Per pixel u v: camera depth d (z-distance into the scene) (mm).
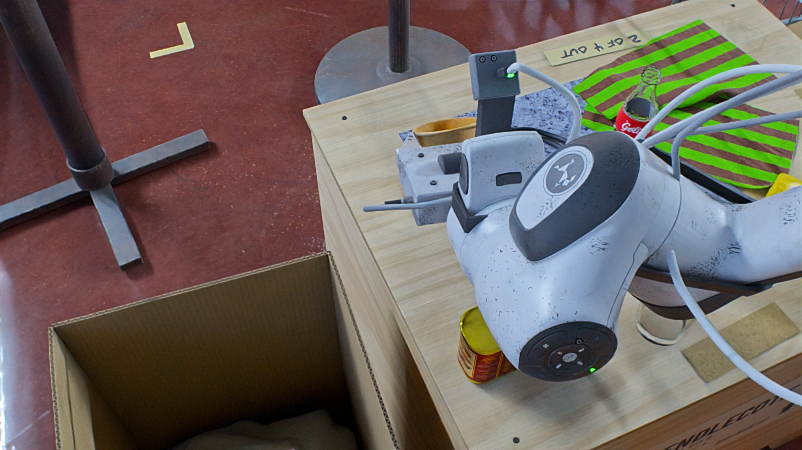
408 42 1926
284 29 2207
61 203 1783
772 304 948
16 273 1690
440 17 2243
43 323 1613
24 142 1934
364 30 2153
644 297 583
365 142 1115
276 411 1293
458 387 881
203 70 2100
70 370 953
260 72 2095
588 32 1270
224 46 2161
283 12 2255
